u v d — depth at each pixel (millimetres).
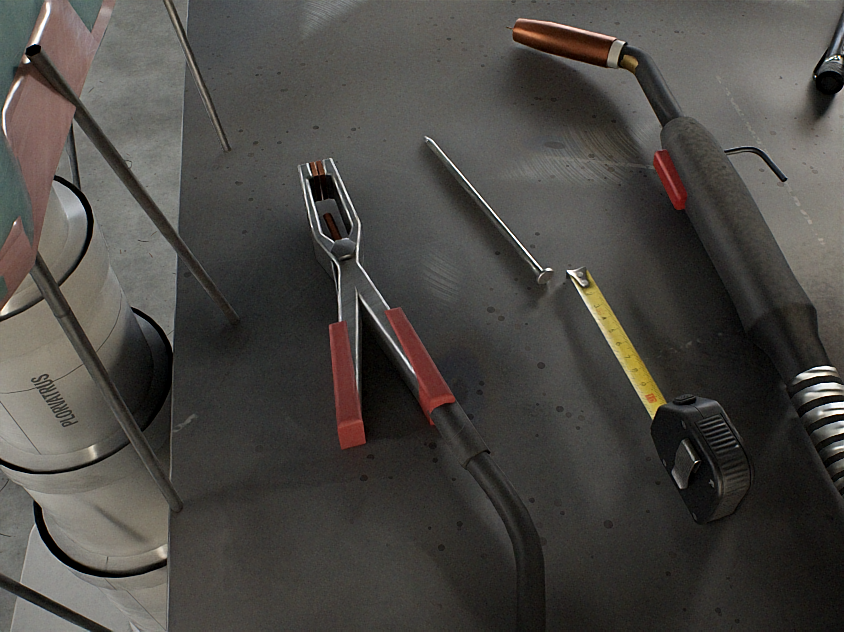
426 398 445
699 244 542
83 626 496
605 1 721
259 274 534
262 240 552
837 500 428
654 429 441
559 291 519
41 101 291
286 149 608
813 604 395
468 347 494
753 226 499
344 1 729
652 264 532
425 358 456
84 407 520
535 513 428
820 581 402
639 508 429
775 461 443
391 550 418
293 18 715
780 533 418
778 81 647
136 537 639
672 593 401
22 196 248
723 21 700
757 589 400
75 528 621
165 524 647
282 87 654
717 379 476
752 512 425
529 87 647
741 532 419
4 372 469
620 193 572
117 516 606
